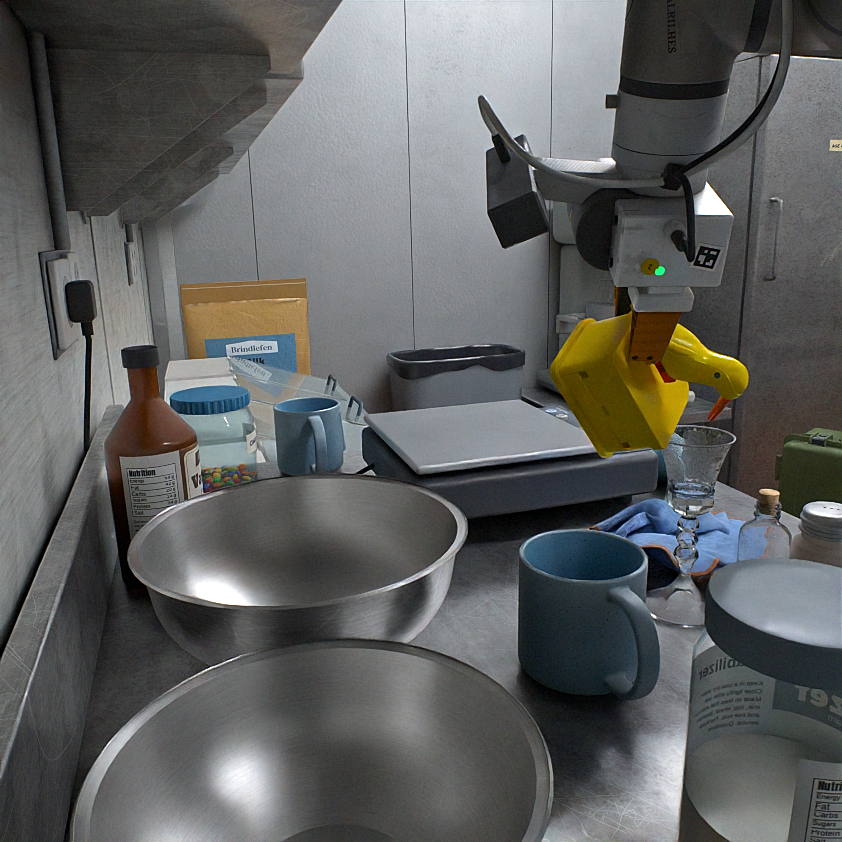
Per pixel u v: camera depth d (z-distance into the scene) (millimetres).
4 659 380
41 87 710
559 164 463
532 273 2976
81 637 500
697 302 2822
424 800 390
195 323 2356
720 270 436
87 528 574
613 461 810
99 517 644
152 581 472
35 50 701
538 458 785
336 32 2542
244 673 407
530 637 505
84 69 773
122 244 1648
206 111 819
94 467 696
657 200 440
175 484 652
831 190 2539
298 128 2578
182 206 2522
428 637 579
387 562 638
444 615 611
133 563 497
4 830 291
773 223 2497
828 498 1972
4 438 490
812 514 521
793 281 2579
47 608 432
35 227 668
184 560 593
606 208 448
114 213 1519
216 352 2363
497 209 419
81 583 523
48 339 678
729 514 805
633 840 381
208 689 394
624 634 486
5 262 542
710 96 409
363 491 657
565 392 540
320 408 1015
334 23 2533
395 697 419
